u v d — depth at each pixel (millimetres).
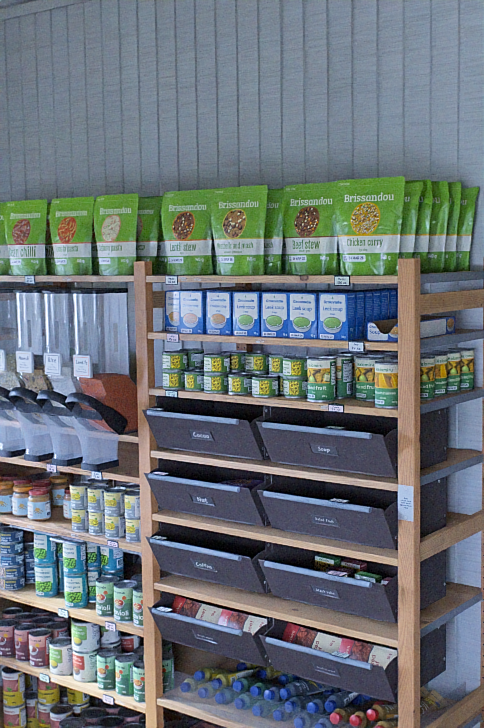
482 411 2906
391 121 3043
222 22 3377
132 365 3759
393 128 3041
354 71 3110
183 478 2903
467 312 2954
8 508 3507
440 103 2945
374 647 2715
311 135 3213
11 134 4034
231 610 3127
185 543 3166
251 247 2780
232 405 3198
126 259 3061
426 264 2677
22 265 3322
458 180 2939
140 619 3161
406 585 2562
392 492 2885
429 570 2730
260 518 2824
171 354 2980
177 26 3500
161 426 2978
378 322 2649
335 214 2626
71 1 3756
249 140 3356
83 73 3773
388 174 3065
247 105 3348
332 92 3154
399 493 2548
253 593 2973
